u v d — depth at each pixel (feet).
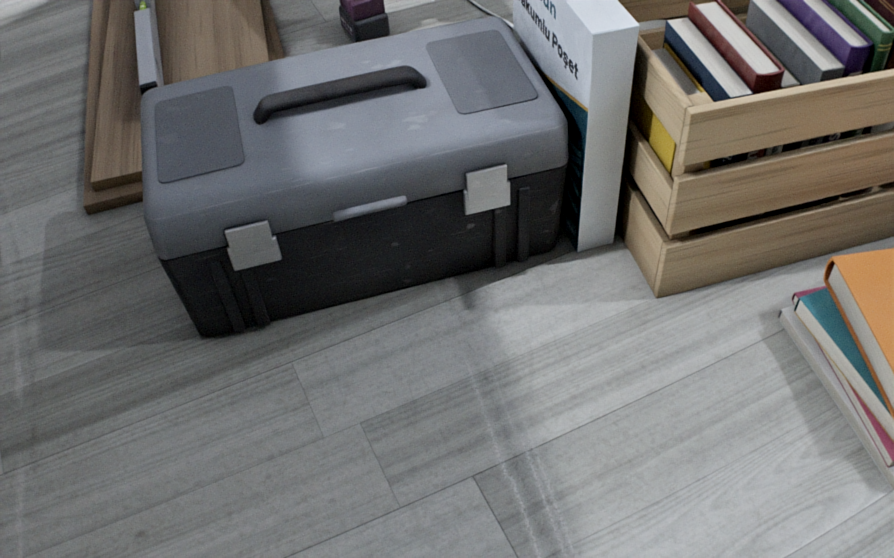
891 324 2.354
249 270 2.585
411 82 2.636
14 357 2.773
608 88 2.463
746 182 2.499
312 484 2.414
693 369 2.612
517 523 2.303
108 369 2.723
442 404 2.577
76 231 3.174
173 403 2.623
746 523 2.258
